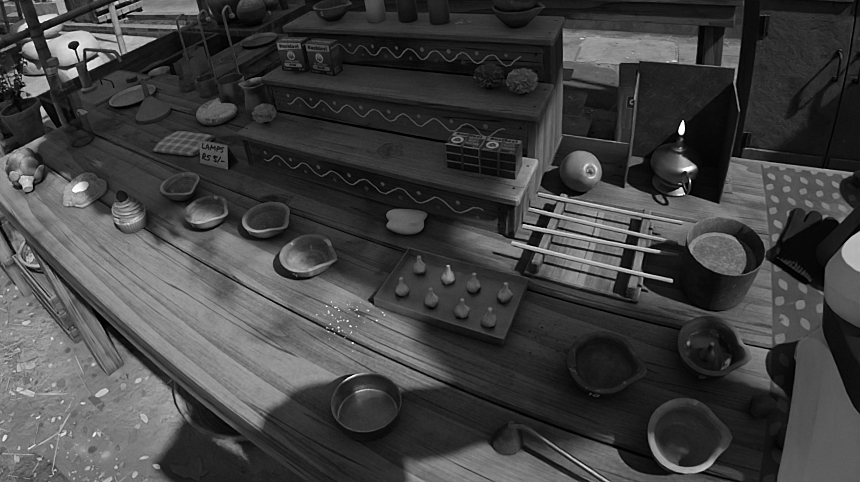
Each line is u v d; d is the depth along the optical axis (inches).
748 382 10.66
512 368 16.62
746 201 18.15
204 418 46.71
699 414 10.33
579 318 17.42
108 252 32.08
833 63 36.95
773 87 44.75
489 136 26.72
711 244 15.69
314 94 36.13
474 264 22.84
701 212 19.22
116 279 29.21
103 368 56.77
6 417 52.26
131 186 39.97
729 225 15.57
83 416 51.48
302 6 125.29
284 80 37.54
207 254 29.70
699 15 49.22
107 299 27.58
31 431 49.89
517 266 21.65
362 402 17.49
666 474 9.69
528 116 24.09
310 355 20.71
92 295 28.73
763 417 9.15
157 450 45.60
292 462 18.08
